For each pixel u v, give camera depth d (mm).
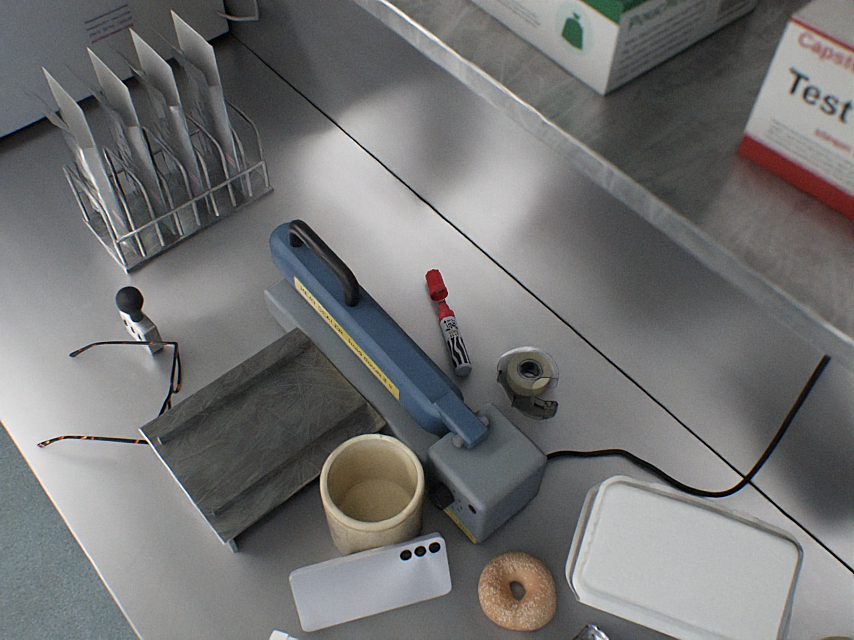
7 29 1248
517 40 620
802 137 511
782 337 860
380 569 914
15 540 1921
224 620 932
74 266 1219
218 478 963
